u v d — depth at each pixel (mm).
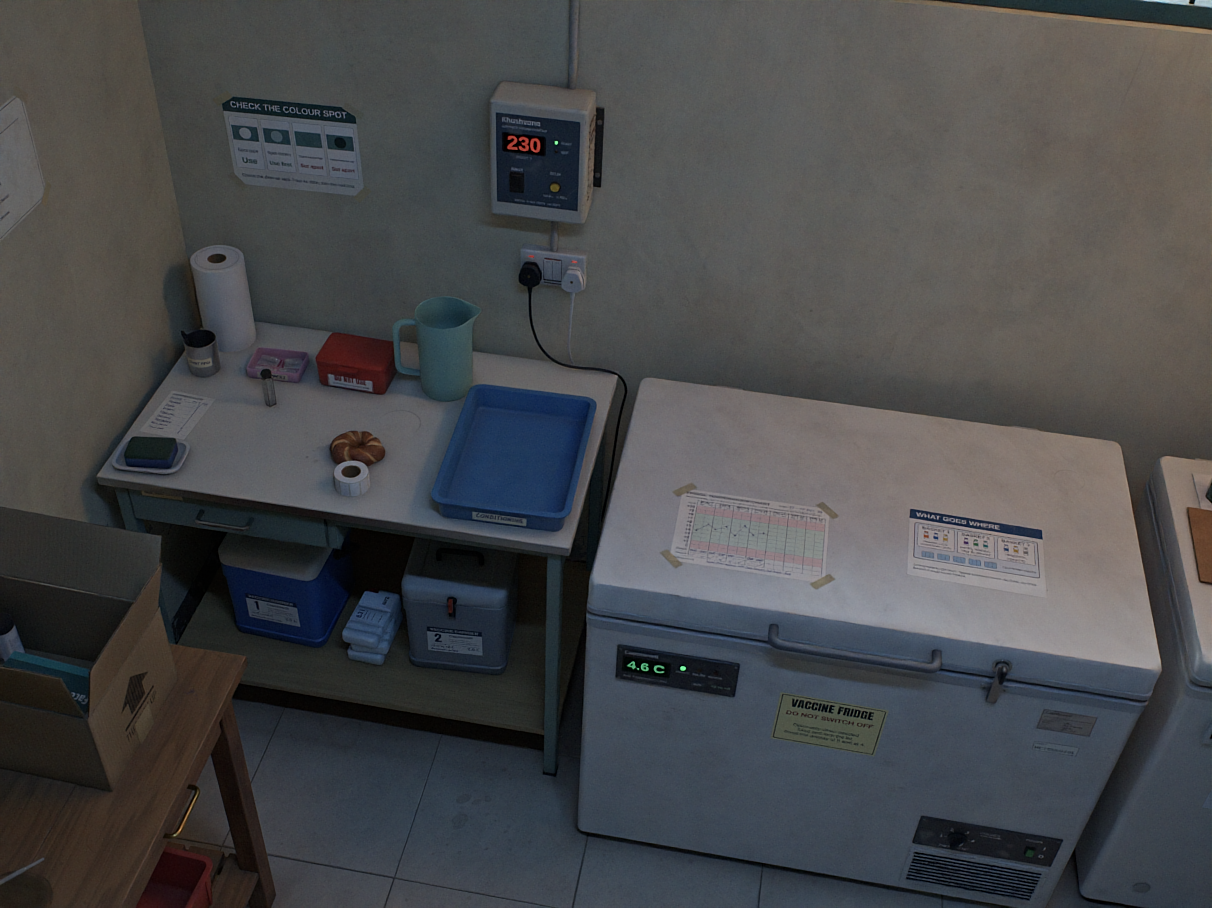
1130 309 2766
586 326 3044
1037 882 2833
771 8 2491
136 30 2729
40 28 2386
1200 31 2387
